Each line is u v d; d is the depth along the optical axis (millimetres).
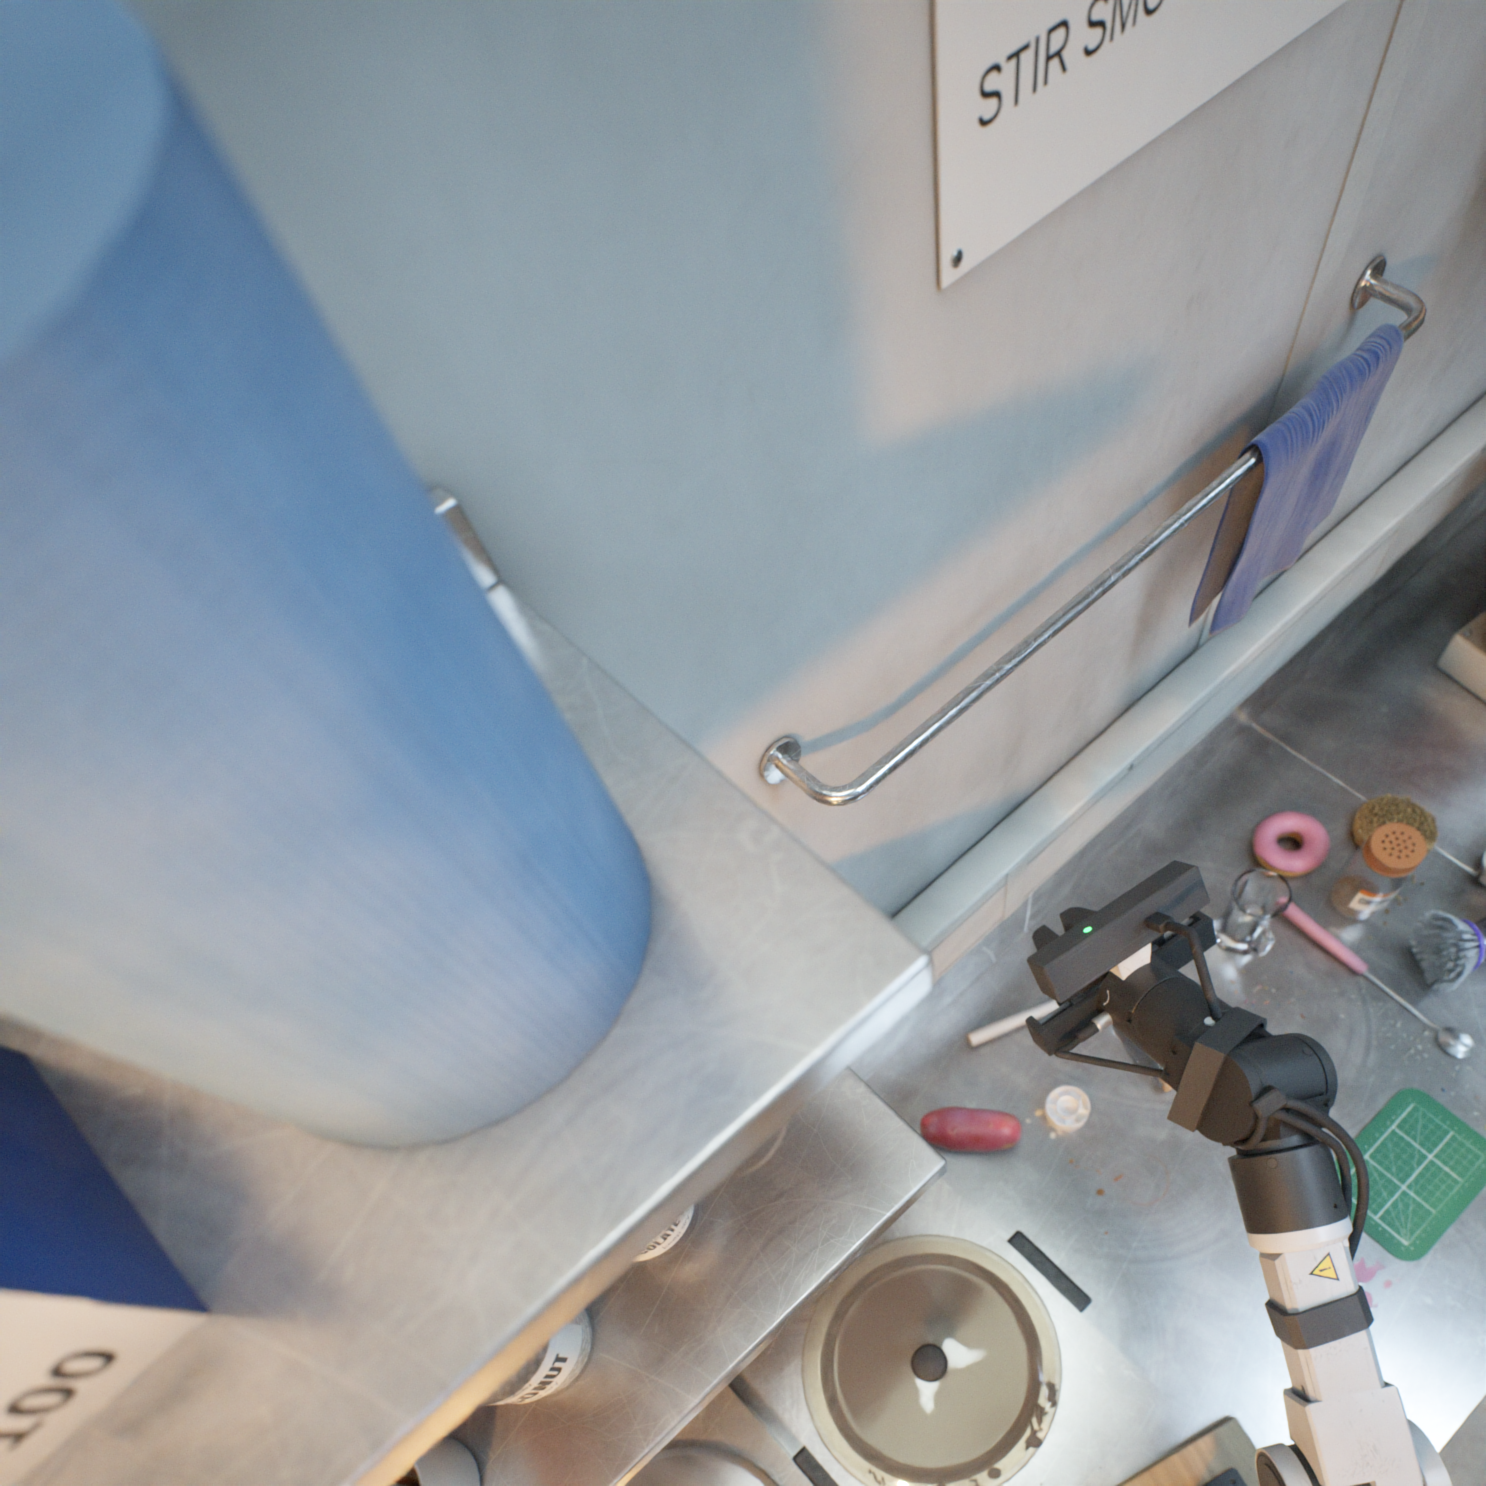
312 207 253
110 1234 253
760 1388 858
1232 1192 1022
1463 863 1141
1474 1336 954
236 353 127
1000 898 908
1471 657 1194
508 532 354
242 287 129
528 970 234
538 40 262
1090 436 574
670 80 291
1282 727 1230
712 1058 278
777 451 416
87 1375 242
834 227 363
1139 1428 946
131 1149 281
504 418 325
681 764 317
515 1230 264
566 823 233
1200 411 645
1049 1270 892
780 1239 538
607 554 391
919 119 358
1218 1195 1022
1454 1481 1699
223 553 131
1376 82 536
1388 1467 513
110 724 129
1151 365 569
